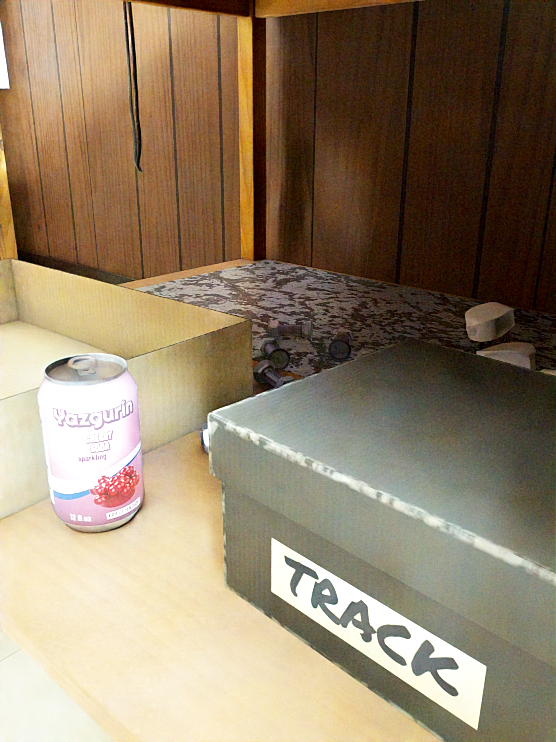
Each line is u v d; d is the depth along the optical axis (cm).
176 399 59.5
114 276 181.3
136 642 37.6
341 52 118.4
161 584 42.3
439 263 116.3
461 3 102.4
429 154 112.3
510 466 32.4
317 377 43.1
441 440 34.9
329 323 94.5
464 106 106.2
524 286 107.3
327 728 32.5
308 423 36.7
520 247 106.1
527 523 27.9
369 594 32.7
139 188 166.0
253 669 35.9
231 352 63.7
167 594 41.4
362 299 106.8
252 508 37.8
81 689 34.8
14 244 204.1
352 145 121.8
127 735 32.3
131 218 171.3
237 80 135.9
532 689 27.3
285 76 127.8
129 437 45.9
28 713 59.5
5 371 75.4
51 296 86.8
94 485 45.3
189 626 38.8
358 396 40.2
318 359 80.7
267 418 37.3
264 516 37.2
